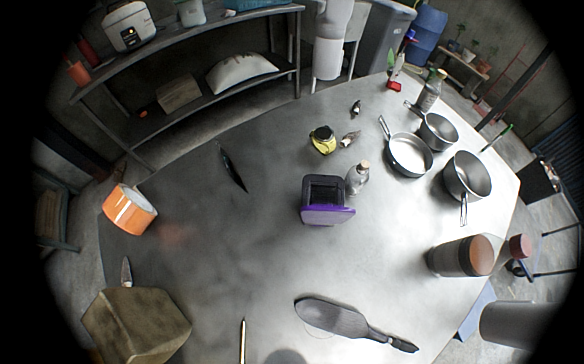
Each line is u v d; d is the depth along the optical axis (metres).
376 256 0.296
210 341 0.210
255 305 0.248
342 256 0.294
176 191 0.332
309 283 0.271
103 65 0.537
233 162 0.372
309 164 0.378
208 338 0.212
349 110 0.469
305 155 0.389
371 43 1.426
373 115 0.467
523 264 0.738
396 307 0.252
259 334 0.226
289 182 0.356
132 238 0.274
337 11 0.337
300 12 0.895
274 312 0.246
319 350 0.219
